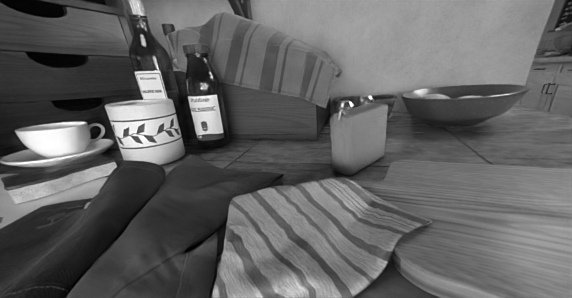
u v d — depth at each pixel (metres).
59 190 0.398
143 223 0.247
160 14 0.894
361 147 0.370
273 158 0.466
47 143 0.512
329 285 0.180
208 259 0.207
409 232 0.218
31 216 0.335
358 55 0.758
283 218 0.238
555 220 0.230
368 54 0.751
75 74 0.688
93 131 0.727
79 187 0.414
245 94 0.570
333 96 0.817
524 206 0.248
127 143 0.453
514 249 0.200
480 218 0.233
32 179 0.387
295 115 0.553
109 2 0.933
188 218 0.267
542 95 3.216
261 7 0.792
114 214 0.257
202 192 0.319
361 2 0.716
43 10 0.727
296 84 0.522
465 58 0.698
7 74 0.613
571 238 0.211
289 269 0.184
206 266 0.200
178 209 0.286
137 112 0.437
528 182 0.288
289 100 0.545
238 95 0.576
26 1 0.652
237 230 0.215
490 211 0.242
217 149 0.551
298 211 0.245
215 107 0.531
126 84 0.773
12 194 0.372
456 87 0.646
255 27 0.559
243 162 0.460
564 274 0.181
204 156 0.512
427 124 0.596
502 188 0.279
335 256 0.209
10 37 0.612
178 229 0.242
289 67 0.519
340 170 0.373
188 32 0.568
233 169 0.431
